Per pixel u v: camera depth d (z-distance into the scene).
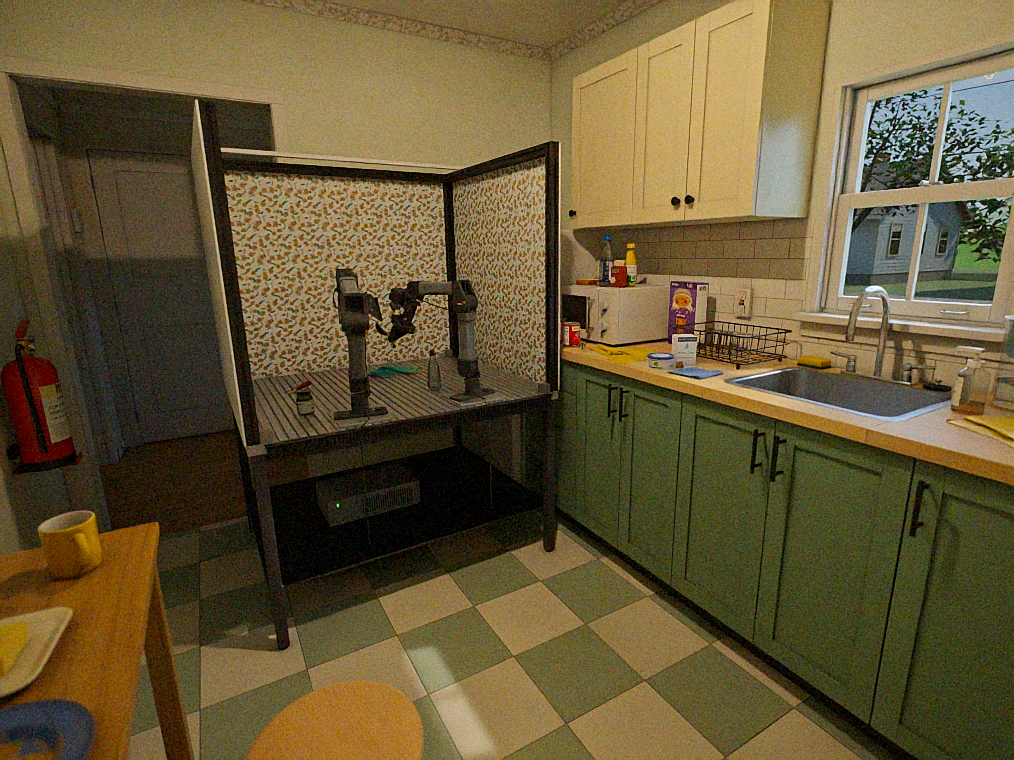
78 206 3.436
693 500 1.839
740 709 1.576
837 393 1.826
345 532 2.184
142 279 3.684
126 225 3.590
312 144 2.611
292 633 1.919
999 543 1.111
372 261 2.730
